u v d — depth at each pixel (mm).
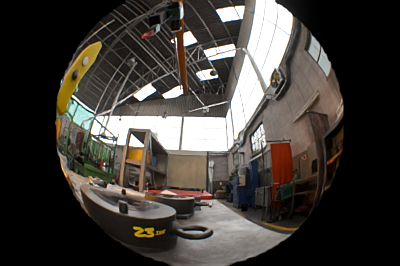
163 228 103
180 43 1402
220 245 111
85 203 59
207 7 4916
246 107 6669
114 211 75
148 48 8113
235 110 8976
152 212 125
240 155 7008
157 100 13349
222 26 6306
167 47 8465
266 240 83
